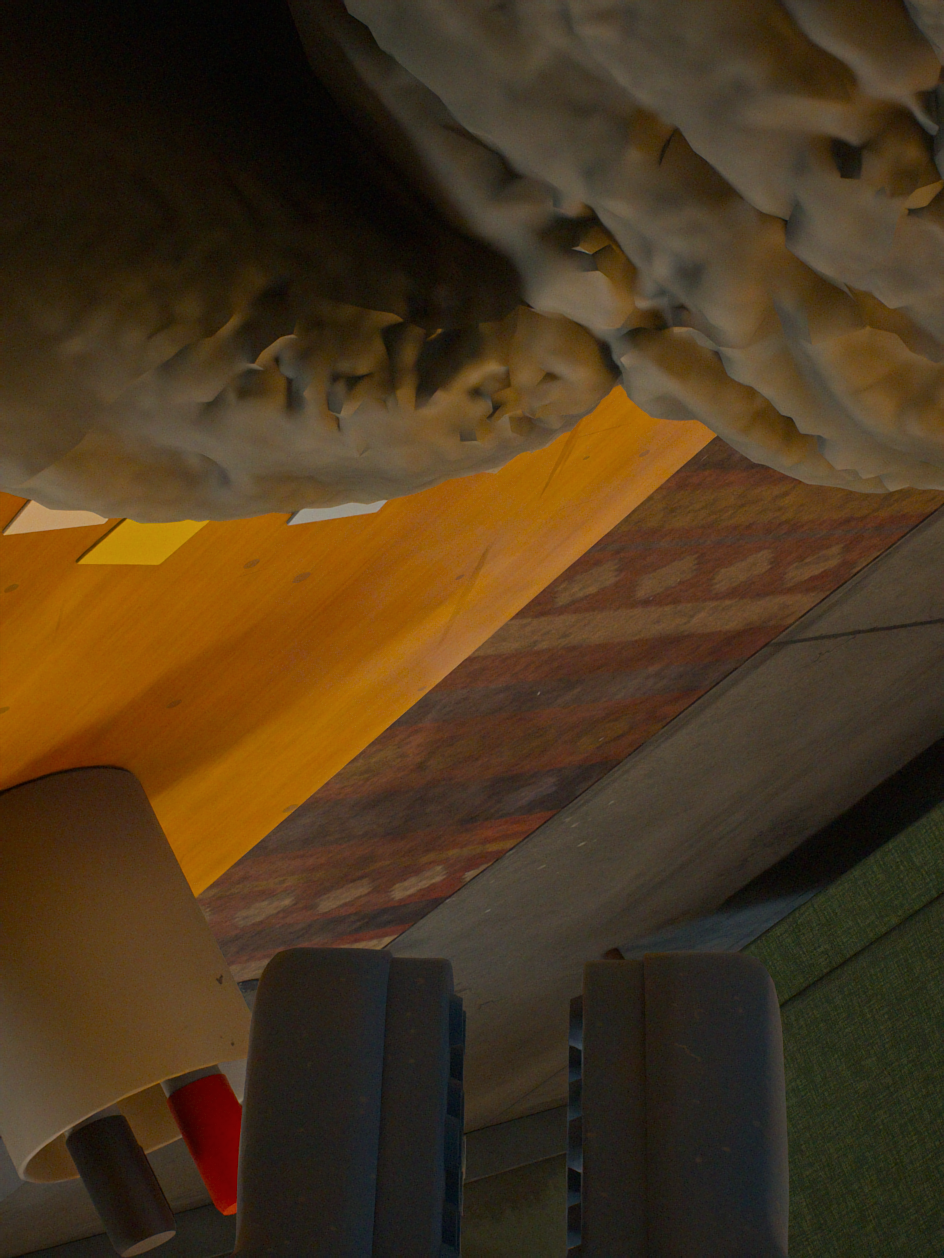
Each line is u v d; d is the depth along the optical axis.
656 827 4.501
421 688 0.990
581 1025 0.174
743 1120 0.167
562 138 0.276
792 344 0.283
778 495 3.451
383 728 1.008
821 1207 4.675
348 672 0.946
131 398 0.294
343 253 0.291
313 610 0.888
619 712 3.902
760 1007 0.173
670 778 4.300
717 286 0.278
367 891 4.098
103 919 0.889
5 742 0.870
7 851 0.894
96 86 0.299
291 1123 0.167
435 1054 0.170
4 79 0.298
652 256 0.281
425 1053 0.170
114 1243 0.887
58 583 0.790
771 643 3.952
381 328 0.290
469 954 4.664
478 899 4.405
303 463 0.298
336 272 0.290
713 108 0.268
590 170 0.277
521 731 3.786
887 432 0.290
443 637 0.957
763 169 0.270
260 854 3.749
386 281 0.291
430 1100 0.168
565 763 3.991
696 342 0.289
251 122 0.302
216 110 0.301
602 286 0.284
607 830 4.392
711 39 0.264
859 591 3.927
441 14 0.274
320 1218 0.162
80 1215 5.051
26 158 0.292
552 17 0.270
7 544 0.756
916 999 4.565
